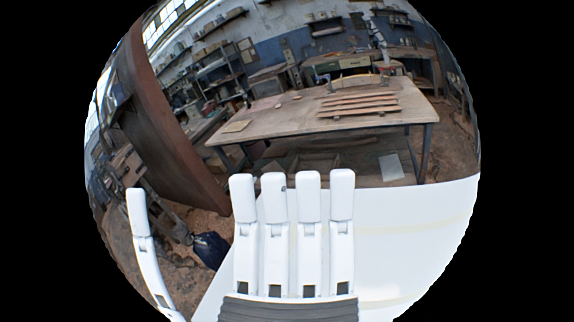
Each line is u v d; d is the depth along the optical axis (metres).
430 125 0.766
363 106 0.990
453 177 1.088
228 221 1.779
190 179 1.580
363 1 2.098
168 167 1.707
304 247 0.099
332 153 1.592
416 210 0.501
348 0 2.217
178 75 4.466
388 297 0.309
